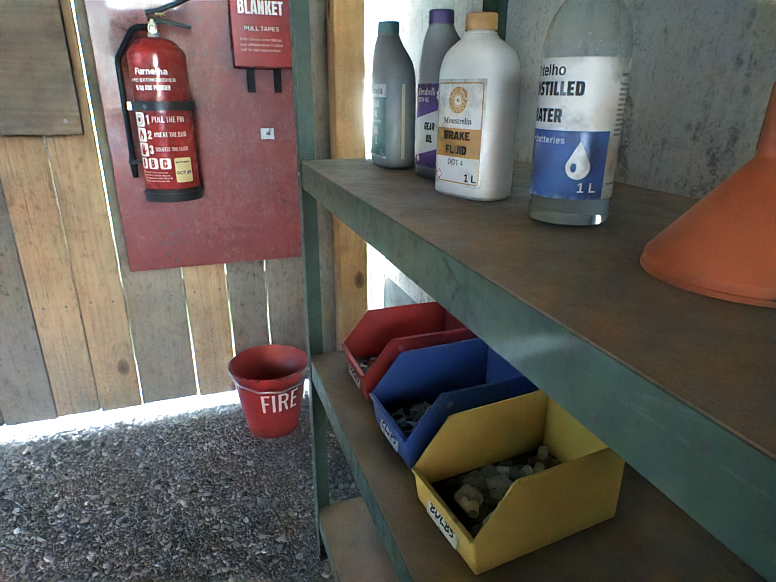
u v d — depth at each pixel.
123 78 1.517
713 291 0.355
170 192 1.563
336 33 1.647
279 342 2.032
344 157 1.781
